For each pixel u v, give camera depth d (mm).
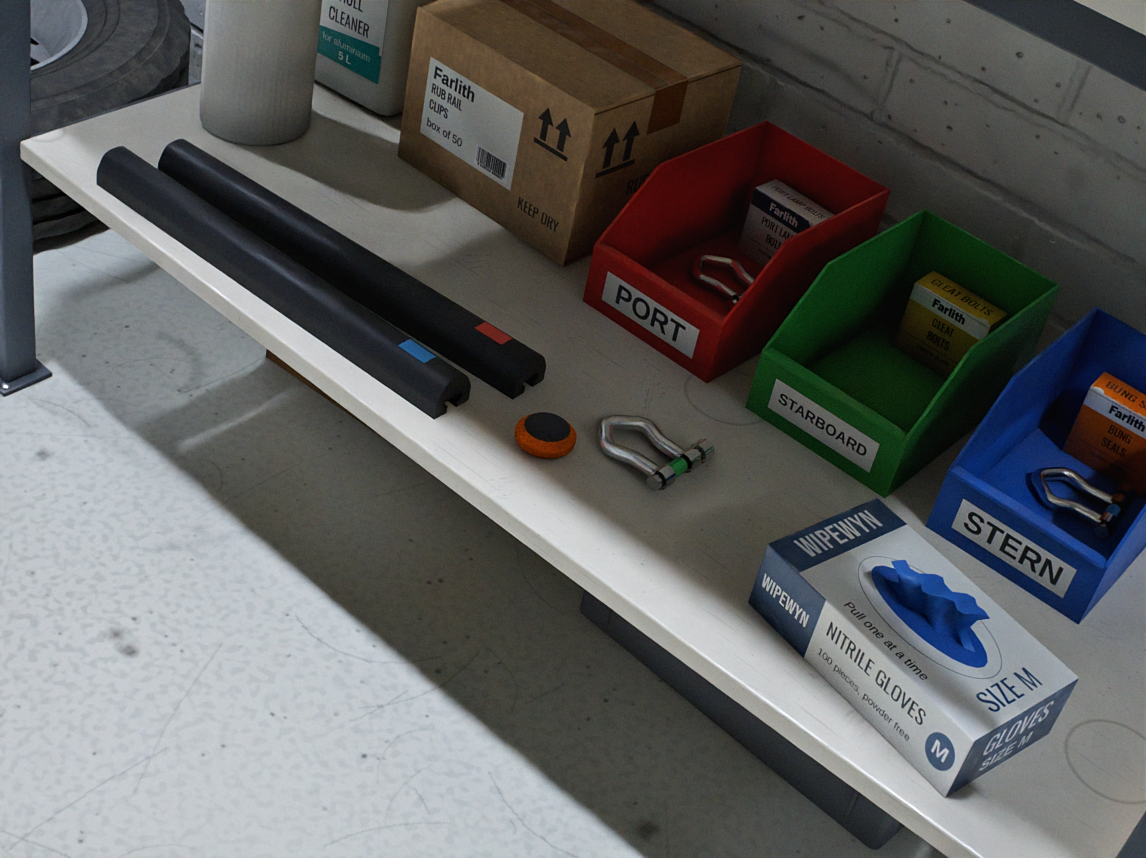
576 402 1374
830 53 1582
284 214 1465
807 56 1602
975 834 1072
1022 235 1516
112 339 1813
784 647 1185
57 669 1423
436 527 1665
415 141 1618
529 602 1603
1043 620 1257
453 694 1490
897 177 1586
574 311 1481
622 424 1344
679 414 1386
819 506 1322
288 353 1369
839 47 1572
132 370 1776
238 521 1619
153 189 1467
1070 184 1461
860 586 1159
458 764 1425
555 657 1550
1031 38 1431
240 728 1412
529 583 1624
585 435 1341
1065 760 1140
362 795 1379
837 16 1560
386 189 1592
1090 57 778
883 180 1598
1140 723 1183
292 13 1536
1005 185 1508
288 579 1568
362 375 1352
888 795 1092
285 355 1373
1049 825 1088
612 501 1281
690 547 1254
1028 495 1377
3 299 1644
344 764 1402
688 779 1458
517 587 1617
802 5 1582
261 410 1762
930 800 1090
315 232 1450
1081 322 1385
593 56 1521
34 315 1690
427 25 1544
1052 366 1381
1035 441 1442
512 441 1318
